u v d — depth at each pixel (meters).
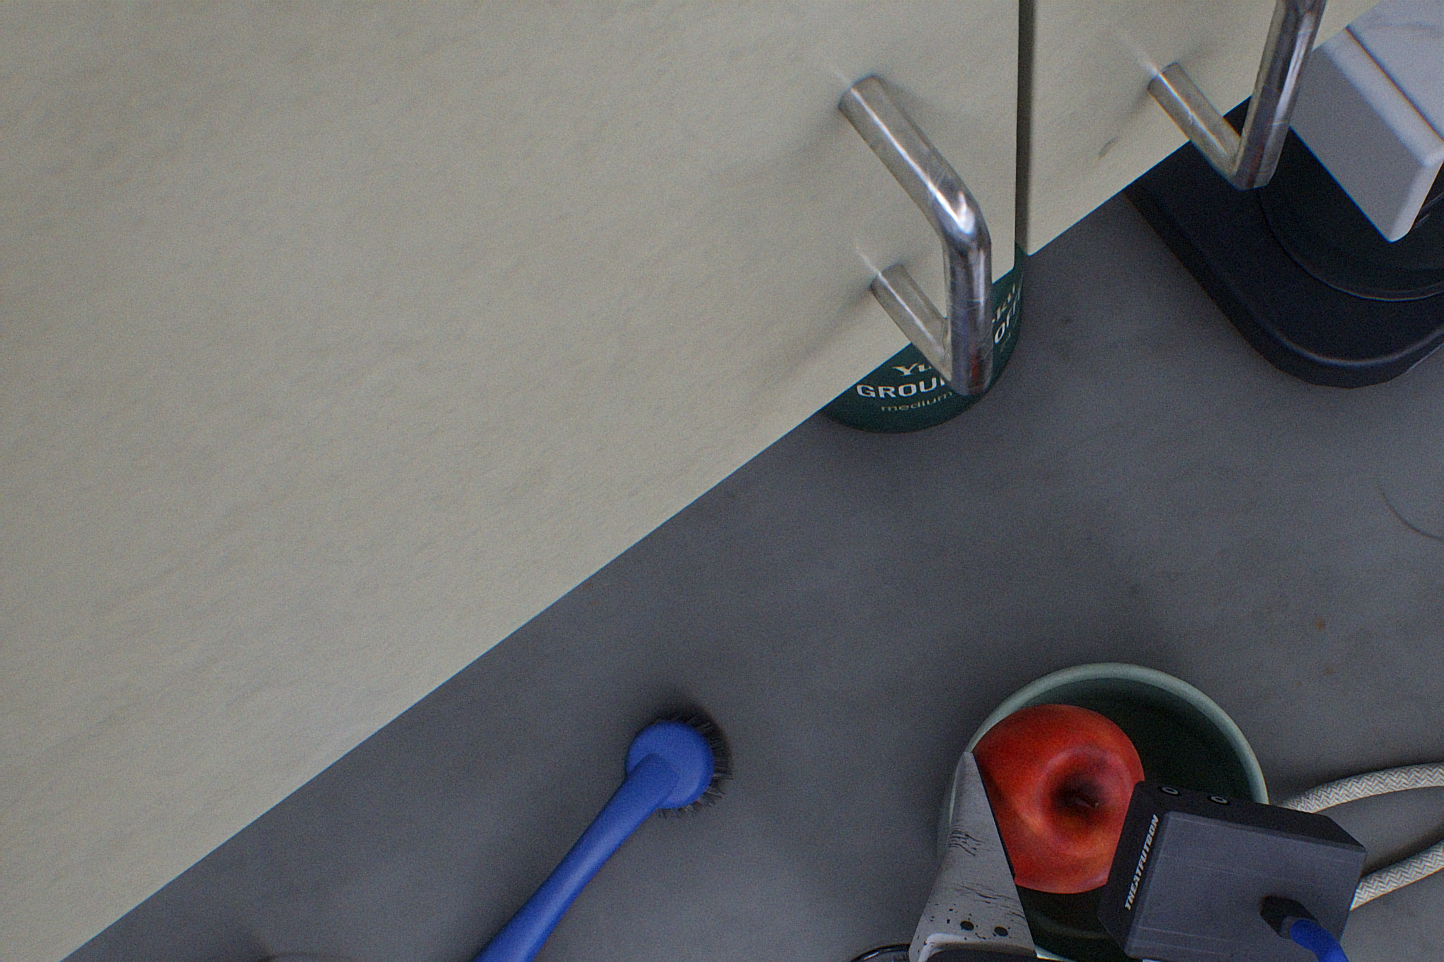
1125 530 1.099
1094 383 1.112
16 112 0.268
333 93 0.309
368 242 0.350
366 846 1.070
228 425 0.371
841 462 1.105
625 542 0.564
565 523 0.522
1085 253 1.125
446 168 0.347
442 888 1.067
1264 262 1.080
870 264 0.509
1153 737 1.055
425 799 1.074
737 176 0.421
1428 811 1.074
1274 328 1.074
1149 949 0.643
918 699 1.083
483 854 1.070
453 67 0.324
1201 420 1.109
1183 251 1.096
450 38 0.317
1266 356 1.098
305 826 1.072
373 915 1.064
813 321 0.517
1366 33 0.803
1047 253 1.124
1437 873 1.069
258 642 0.460
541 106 0.350
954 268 0.432
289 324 0.356
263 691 0.486
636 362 0.466
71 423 0.338
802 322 0.512
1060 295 1.121
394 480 0.436
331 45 0.299
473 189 0.358
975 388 0.506
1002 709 0.918
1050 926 1.053
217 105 0.294
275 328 0.354
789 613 1.091
